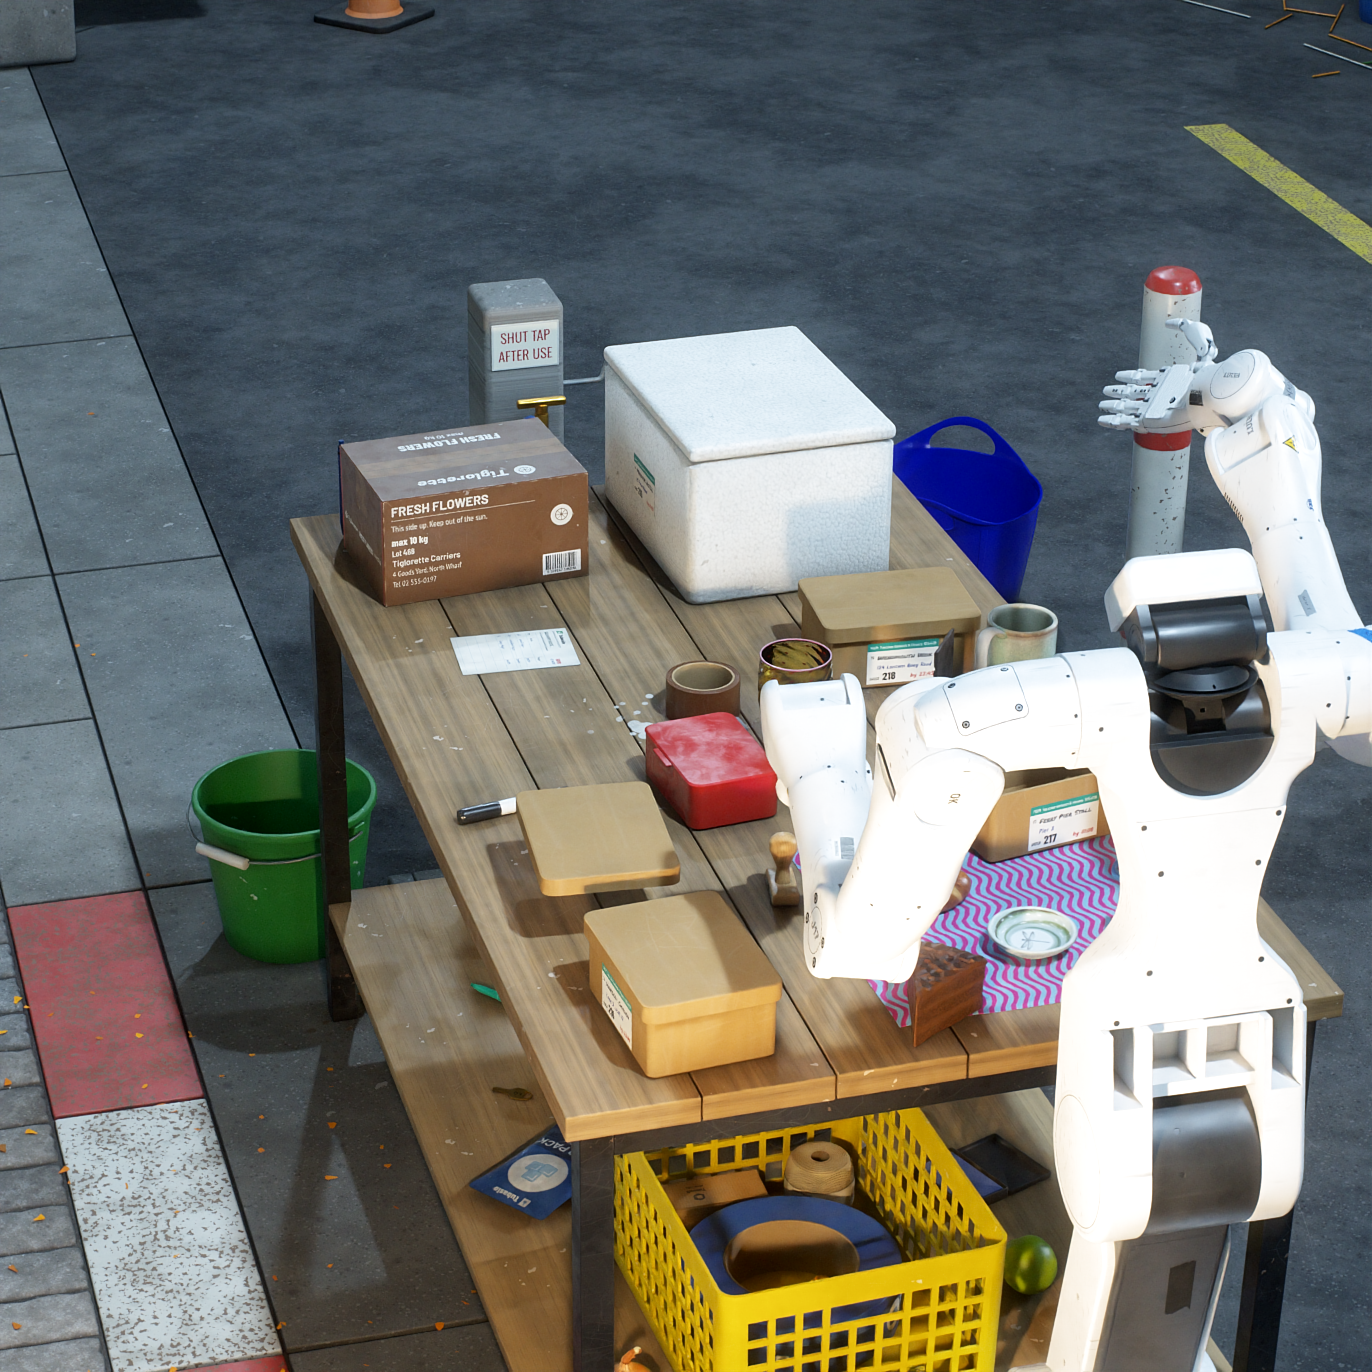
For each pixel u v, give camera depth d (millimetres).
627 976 3419
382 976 4683
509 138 8674
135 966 5074
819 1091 3426
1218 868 3030
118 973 5056
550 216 8130
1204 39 9563
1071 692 2953
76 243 7953
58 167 8465
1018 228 8080
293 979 5048
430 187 8321
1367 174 8491
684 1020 3393
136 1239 4460
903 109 8922
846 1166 4120
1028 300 7641
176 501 6612
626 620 4358
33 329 7448
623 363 4557
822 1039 3483
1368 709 3015
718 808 3862
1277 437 3447
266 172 8425
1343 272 7837
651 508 4494
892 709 2999
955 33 9578
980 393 7138
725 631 4332
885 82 9140
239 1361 4234
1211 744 2995
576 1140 3368
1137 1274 3222
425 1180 4592
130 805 5520
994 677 2959
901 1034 3492
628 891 3748
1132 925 3085
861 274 7782
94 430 6931
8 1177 4589
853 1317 3865
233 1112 4732
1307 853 5406
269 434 6915
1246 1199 3127
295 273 7769
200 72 9202
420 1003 4622
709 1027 3408
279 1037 4906
